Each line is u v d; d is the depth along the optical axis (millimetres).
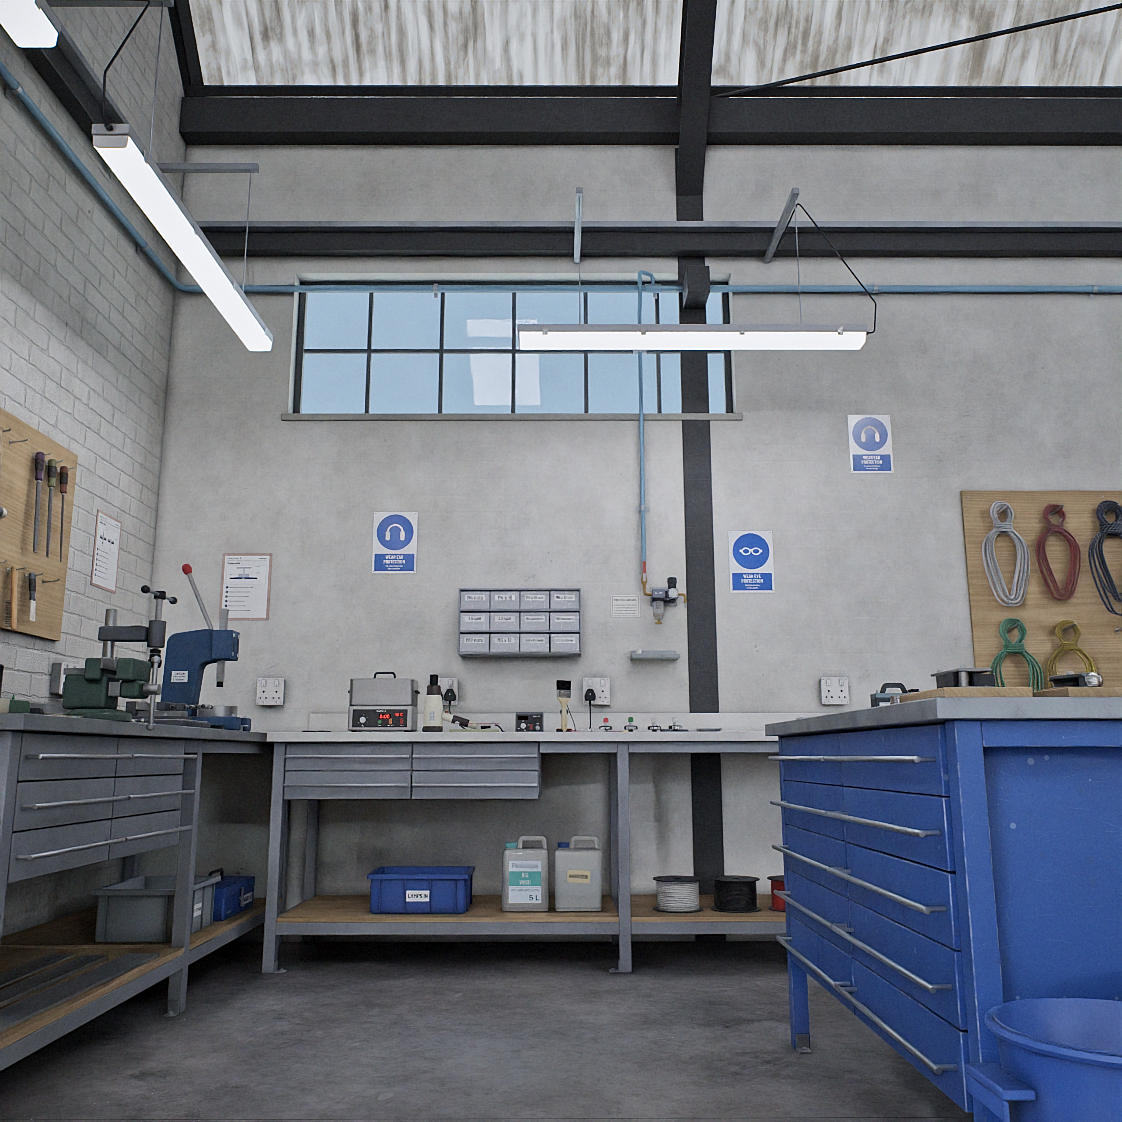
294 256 5044
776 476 4830
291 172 5135
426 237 4980
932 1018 1755
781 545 4764
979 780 1639
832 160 5159
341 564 4738
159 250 4809
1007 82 5230
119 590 4369
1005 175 5146
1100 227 4960
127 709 3288
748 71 5191
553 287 4965
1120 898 1670
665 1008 3238
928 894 1774
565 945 4322
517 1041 2865
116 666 2647
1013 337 4973
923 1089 2446
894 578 4734
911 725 1977
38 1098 2390
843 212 5102
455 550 4753
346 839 4494
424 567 4737
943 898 1705
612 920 3817
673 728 4017
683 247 4975
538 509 4794
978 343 4967
